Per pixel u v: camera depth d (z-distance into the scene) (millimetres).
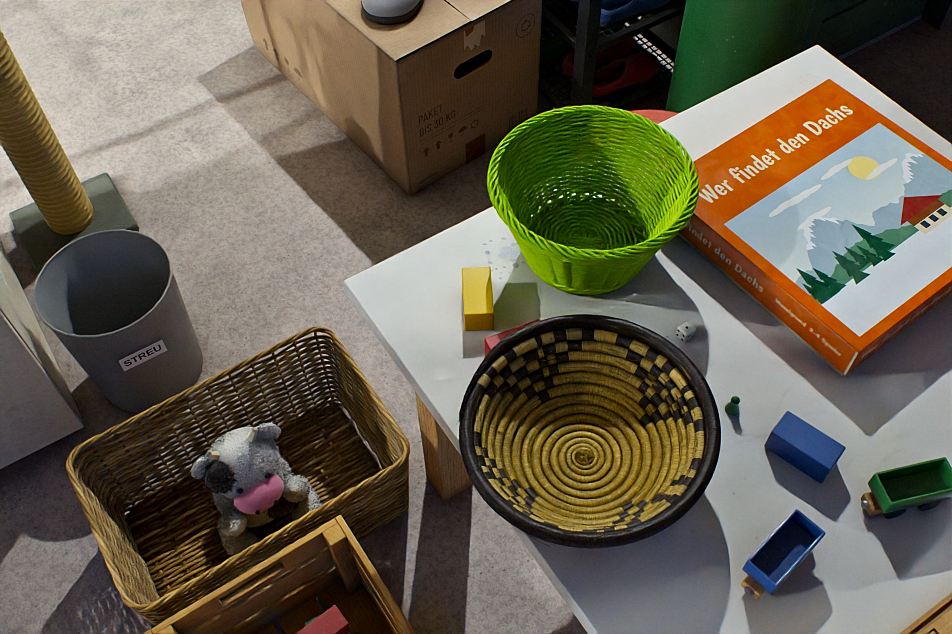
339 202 1844
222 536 1355
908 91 2001
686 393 918
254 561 1266
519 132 1060
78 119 1992
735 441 970
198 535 1442
